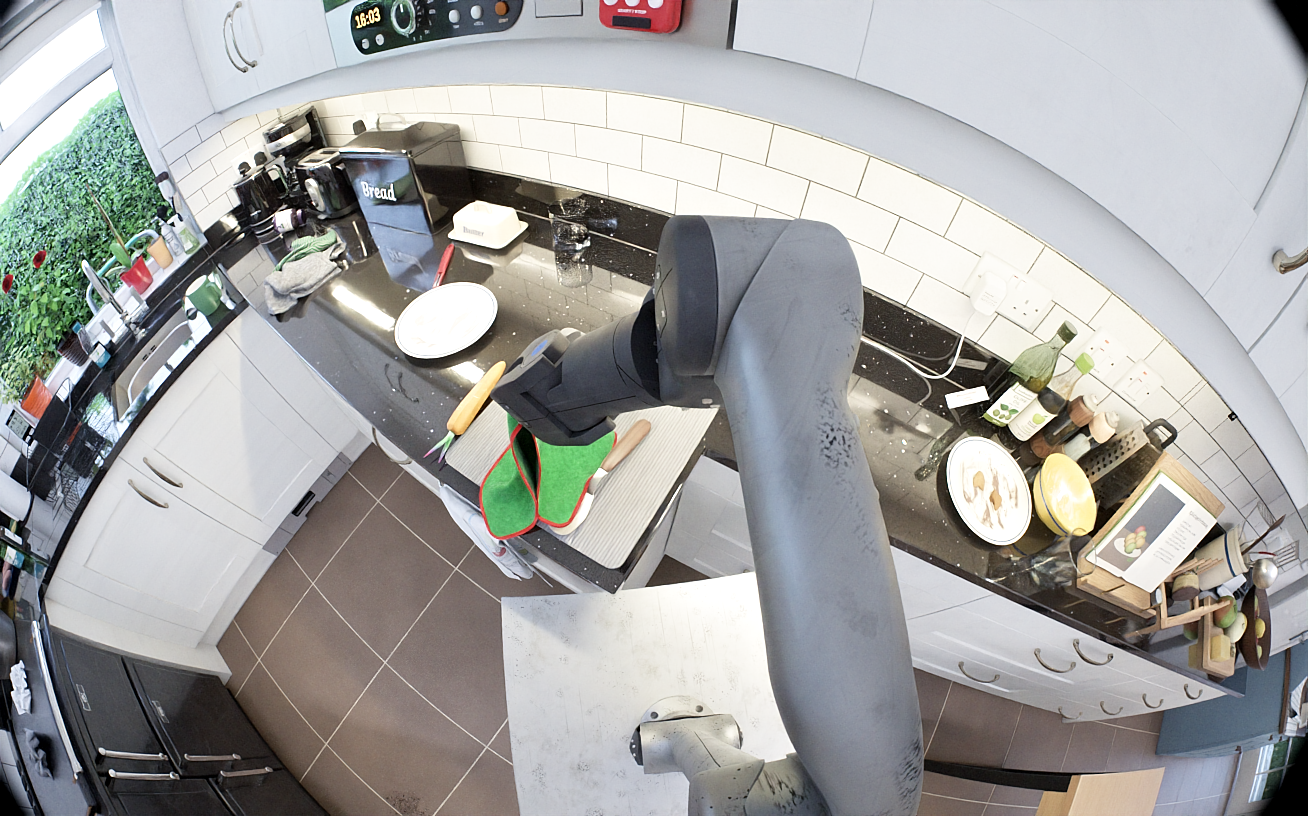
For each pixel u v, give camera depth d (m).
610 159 0.737
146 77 0.382
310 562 1.244
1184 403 0.340
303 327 0.722
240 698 0.848
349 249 0.889
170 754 0.319
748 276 0.132
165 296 0.838
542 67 0.319
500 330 0.712
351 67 0.404
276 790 0.546
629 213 0.808
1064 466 0.512
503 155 0.851
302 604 1.141
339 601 1.176
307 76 0.423
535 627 0.533
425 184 0.799
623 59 0.283
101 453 0.481
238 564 1.009
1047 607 0.415
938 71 0.165
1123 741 0.605
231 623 1.022
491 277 0.800
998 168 0.198
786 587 0.095
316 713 0.908
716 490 0.732
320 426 1.244
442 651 1.128
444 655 1.121
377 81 0.411
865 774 0.065
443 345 0.677
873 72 0.190
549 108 0.699
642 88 0.299
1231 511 0.288
